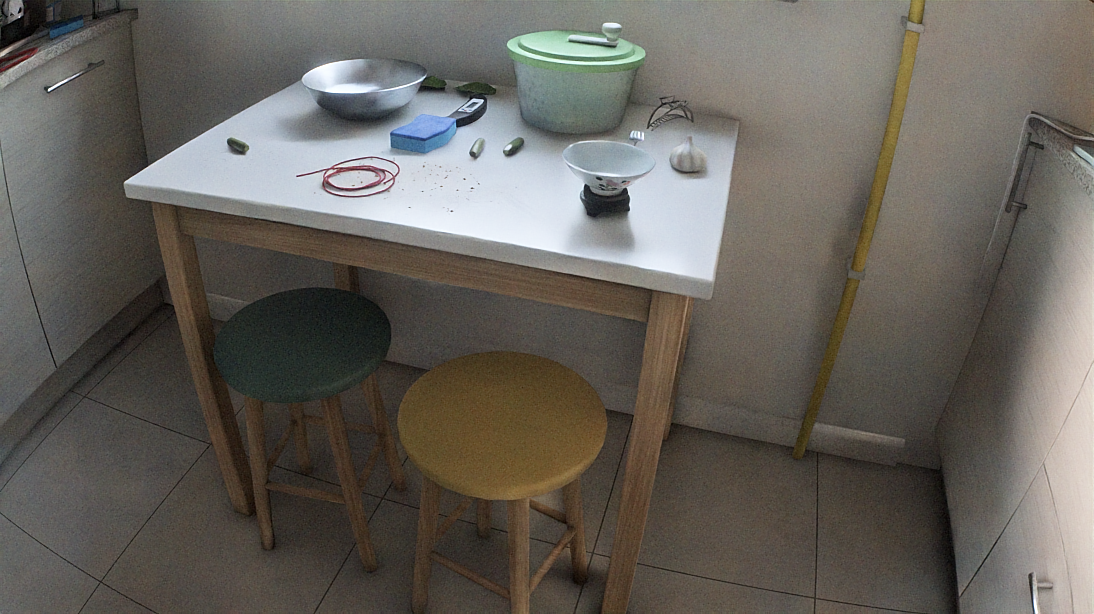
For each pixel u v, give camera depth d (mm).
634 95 1388
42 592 1166
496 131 1211
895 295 1457
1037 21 1074
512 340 1779
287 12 1466
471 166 1083
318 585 1315
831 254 1451
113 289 1750
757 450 1698
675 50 1320
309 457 1529
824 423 1672
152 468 1511
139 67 1634
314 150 1115
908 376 1547
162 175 1028
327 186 1005
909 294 1446
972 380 1408
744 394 1687
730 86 1329
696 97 1358
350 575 1343
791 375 1627
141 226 1817
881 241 1405
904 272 1425
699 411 1728
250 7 1479
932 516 1528
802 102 1307
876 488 1602
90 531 1332
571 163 961
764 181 1410
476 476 971
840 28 1213
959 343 1469
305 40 1494
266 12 1477
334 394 1121
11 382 1404
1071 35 1057
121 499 1421
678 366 1593
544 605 1322
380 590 1321
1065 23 1049
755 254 1497
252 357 1146
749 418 1702
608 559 1420
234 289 1942
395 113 1269
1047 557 887
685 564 1416
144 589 1241
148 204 1827
